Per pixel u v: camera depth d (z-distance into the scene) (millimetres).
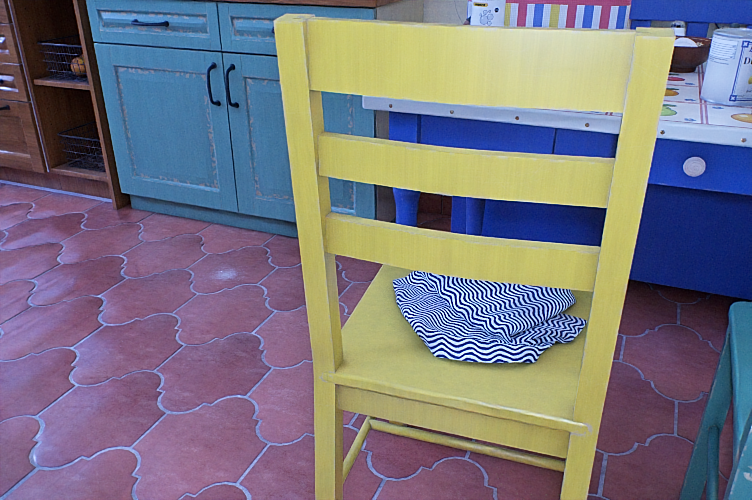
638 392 1659
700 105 1187
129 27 2336
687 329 1915
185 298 2082
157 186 2584
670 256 1981
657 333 1897
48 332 1910
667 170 1179
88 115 2936
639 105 649
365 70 718
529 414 897
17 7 2531
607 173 705
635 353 1809
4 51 2604
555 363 994
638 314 1989
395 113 1310
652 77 632
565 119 1151
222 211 2565
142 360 1786
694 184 1172
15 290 2129
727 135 1065
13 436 1522
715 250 1924
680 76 1412
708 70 1203
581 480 908
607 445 1491
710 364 1763
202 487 1384
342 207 2308
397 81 708
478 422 942
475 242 786
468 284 1142
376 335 1063
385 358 1007
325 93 2147
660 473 1415
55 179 2882
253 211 2454
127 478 1405
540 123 1170
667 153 1168
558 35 642
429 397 937
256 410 1606
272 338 1879
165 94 2388
